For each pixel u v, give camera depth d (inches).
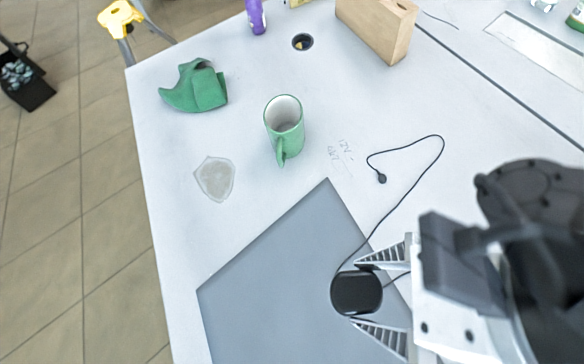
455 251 5.83
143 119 24.43
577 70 25.36
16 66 64.65
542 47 27.43
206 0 88.14
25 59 58.96
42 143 57.42
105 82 67.57
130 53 42.14
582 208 5.27
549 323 6.29
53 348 36.94
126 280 41.38
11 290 41.34
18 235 46.22
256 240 17.82
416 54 27.74
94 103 63.53
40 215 48.11
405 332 9.30
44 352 36.73
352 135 22.34
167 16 83.72
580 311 5.44
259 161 21.33
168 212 19.28
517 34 28.81
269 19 32.65
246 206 19.26
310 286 16.14
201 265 17.16
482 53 27.35
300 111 20.43
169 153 22.18
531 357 6.97
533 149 20.79
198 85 24.35
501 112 22.97
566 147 20.75
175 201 19.73
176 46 30.44
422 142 21.63
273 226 18.29
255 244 17.68
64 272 42.46
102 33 80.07
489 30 29.42
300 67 27.44
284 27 31.56
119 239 45.01
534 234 5.75
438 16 31.36
